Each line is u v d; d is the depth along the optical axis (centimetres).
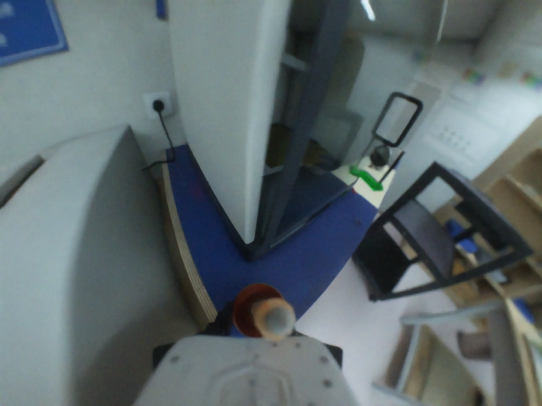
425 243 53.7
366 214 35.1
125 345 5.6
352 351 59.2
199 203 28.4
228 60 5.1
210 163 16.0
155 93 28.8
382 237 112.6
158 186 46.0
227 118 7.6
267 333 5.3
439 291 88.5
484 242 62.3
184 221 24.5
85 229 7.4
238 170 9.2
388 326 69.8
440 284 39.2
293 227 21.6
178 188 30.4
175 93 33.3
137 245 16.2
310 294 19.0
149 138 37.0
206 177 22.9
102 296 6.3
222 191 15.7
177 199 28.0
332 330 70.0
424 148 97.5
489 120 41.1
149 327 9.5
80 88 14.7
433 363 33.2
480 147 53.6
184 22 7.7
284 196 10.4
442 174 38.5
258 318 5.8
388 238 112.8
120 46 15.3
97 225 9.1
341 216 32.8
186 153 42.6
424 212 77.2
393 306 81.3
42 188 7.3
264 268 21.2
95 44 11.3
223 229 25.1
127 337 6.3
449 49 41.5
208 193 28.6
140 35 16.4
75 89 13.9
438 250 51.1
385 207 158.1
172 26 12.2
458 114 60.1
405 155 116.9
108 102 21.8
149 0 11.6
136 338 7.0
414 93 45.6
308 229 28.4
